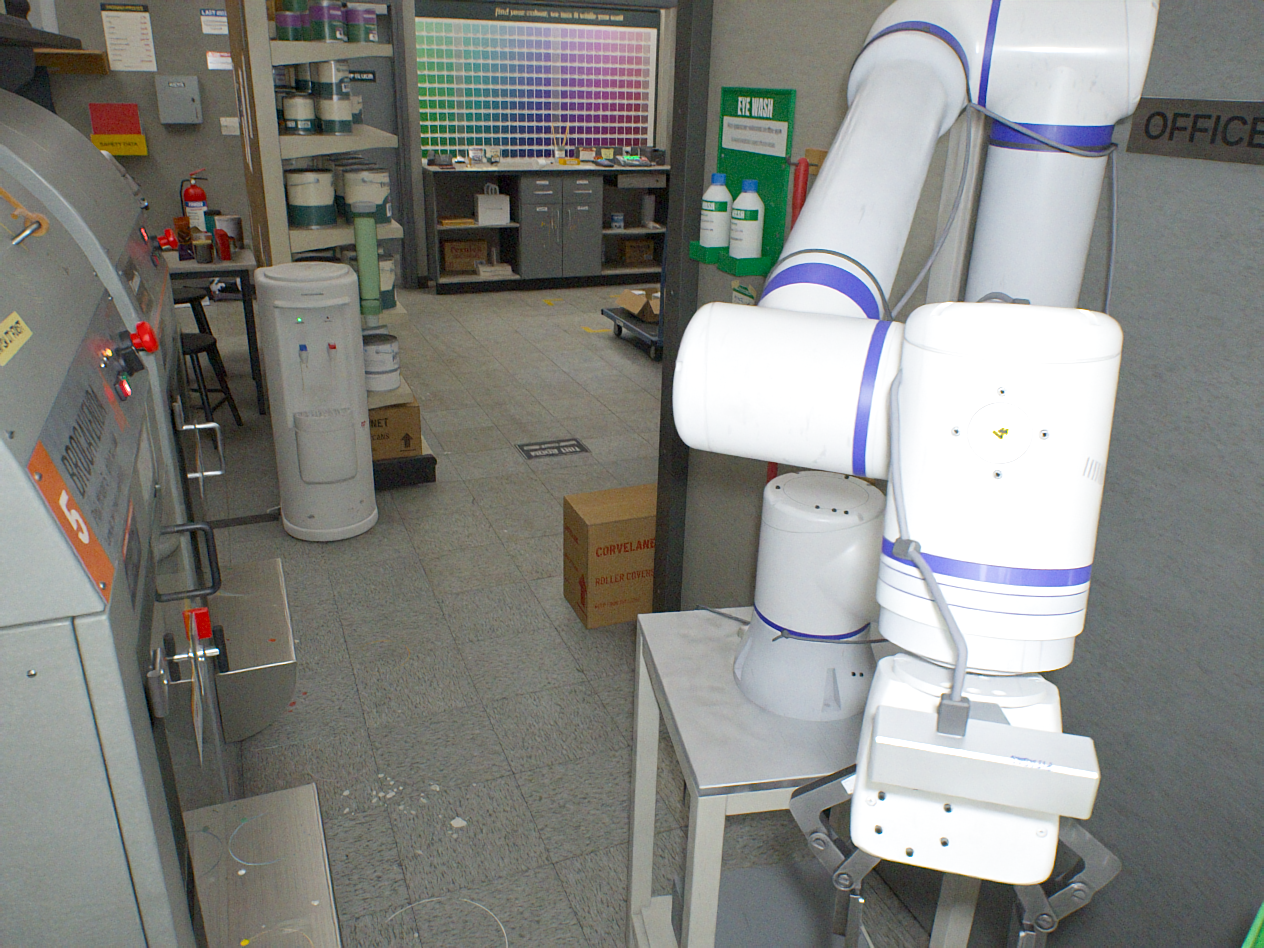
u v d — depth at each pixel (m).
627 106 9.583
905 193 0.745
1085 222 0.973
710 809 1.144
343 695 2.593
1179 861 1.331
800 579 1.205
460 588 3.151
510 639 2.875
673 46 7.559
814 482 1.265
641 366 5.635
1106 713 1.422
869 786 0.490
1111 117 0.935
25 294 0.908
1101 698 1.427
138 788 0.810
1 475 0.682
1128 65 0.888
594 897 1.976
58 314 0.975
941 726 0.406
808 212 0.721
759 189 2.145
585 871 2.041
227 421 4.573
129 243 1.608
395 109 6.990
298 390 3.258
